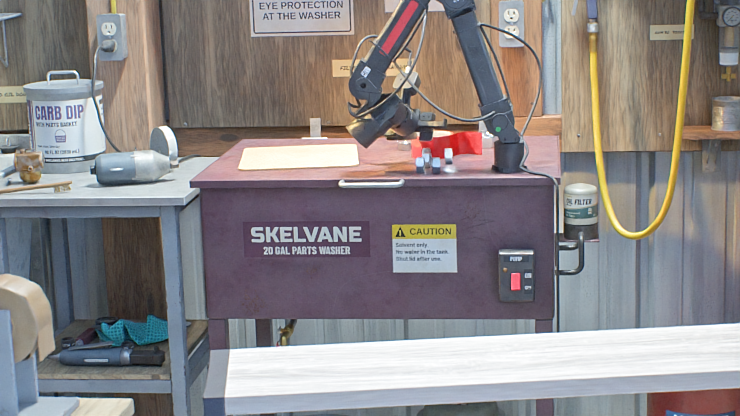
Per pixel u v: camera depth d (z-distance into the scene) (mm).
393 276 2893
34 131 3212
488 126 2841
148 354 3069
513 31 3322
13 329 1535
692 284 3491
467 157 3049
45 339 1558
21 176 3091
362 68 2821
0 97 3533
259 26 3423
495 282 2872
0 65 3517
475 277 2874
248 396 1670
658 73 3337
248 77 3453
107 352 3079
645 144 3375
